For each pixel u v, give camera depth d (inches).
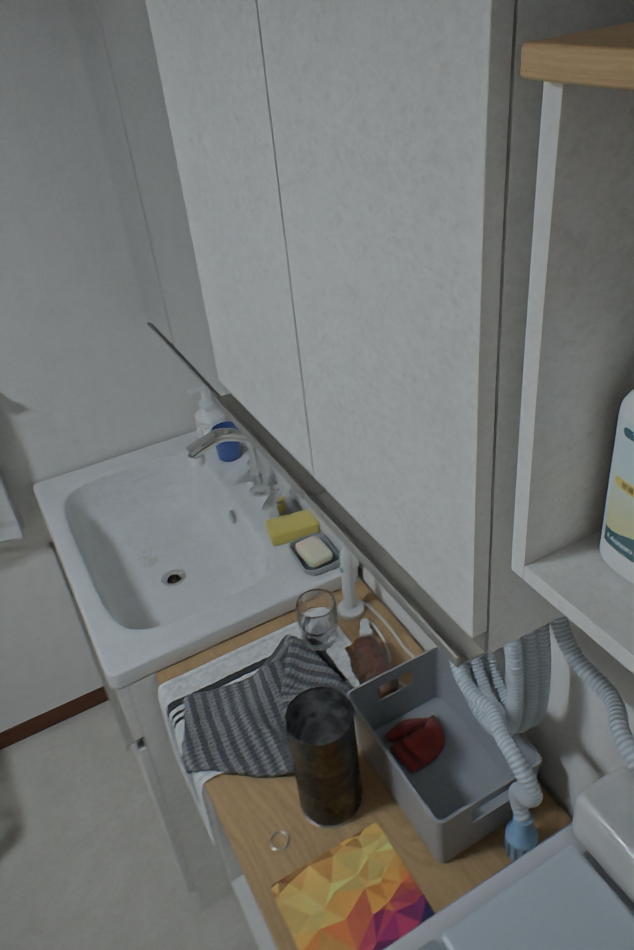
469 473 24.66
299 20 24.76
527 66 16.89
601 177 18.97
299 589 61.15
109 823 81.71
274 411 40.14
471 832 43.55
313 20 24.02
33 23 60.40
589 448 23.86
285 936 41.39
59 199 66.79
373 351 27.78
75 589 63.31
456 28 18.48
